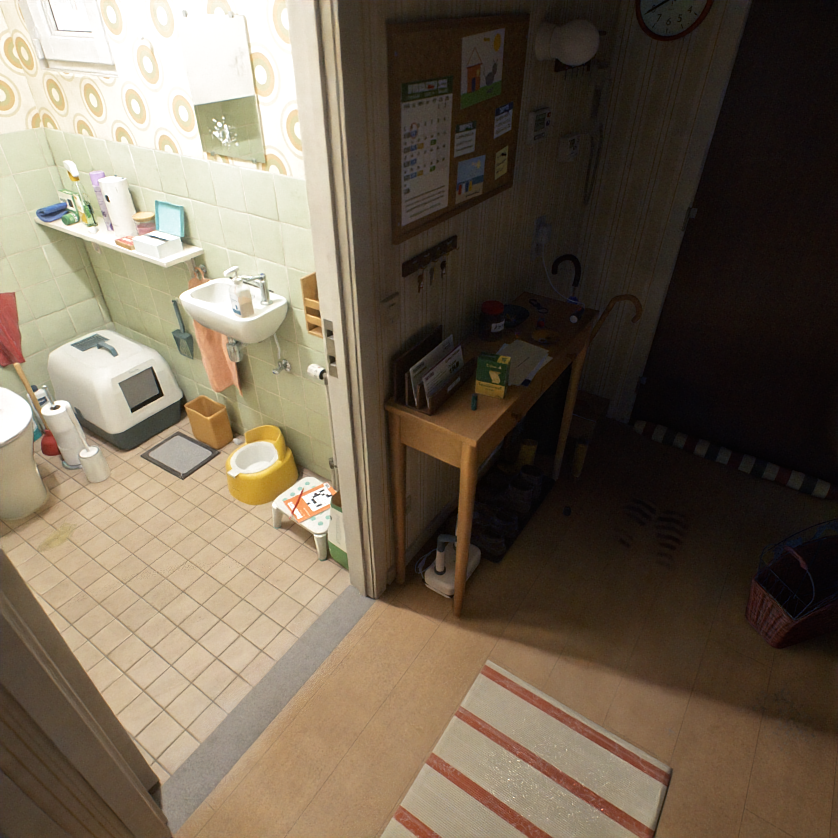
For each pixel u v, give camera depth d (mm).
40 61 2201
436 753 1617
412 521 2080
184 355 2633
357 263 1274
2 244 2434
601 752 1617
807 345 2214
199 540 2254
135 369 2572
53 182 2514
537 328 1931
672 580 2091
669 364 2571
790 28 1790
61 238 2621
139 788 1345
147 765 1489
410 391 1548
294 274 1961
